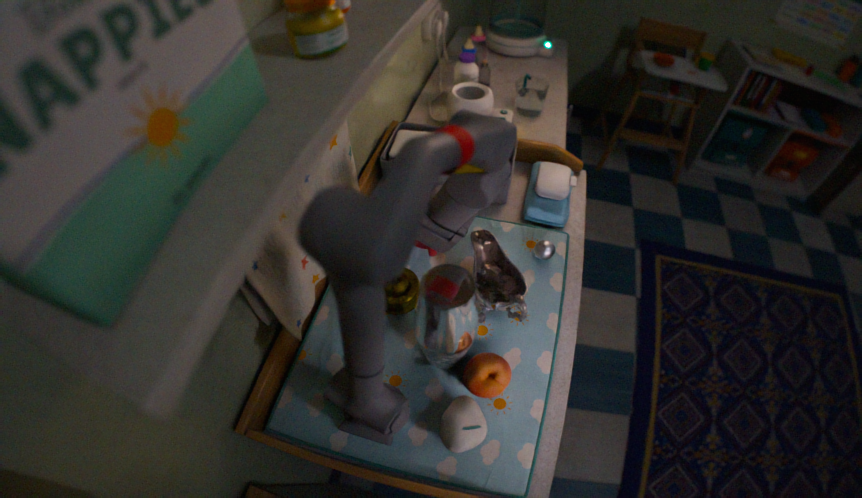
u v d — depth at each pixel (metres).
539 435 0.593
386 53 0.388
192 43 0.212
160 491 0.411
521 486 0.540
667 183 2.156
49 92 0.130
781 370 1.400
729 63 1.728
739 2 1.546
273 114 0.315
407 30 0.431
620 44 2.025
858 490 0.970
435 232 0.657
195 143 0.241
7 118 0.113
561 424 0.627
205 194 0.260
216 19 0.228
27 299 0.207
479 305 0.745
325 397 0.536
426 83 1.354
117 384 0.174
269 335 0.679
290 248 0.534
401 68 1.058
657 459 1.250
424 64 1.271
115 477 0.335
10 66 0.108
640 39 1.955
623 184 2.156
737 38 1.714
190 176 0.246
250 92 0.293
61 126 0.141
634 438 1.315
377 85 0.922
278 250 0.502
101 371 0.178
